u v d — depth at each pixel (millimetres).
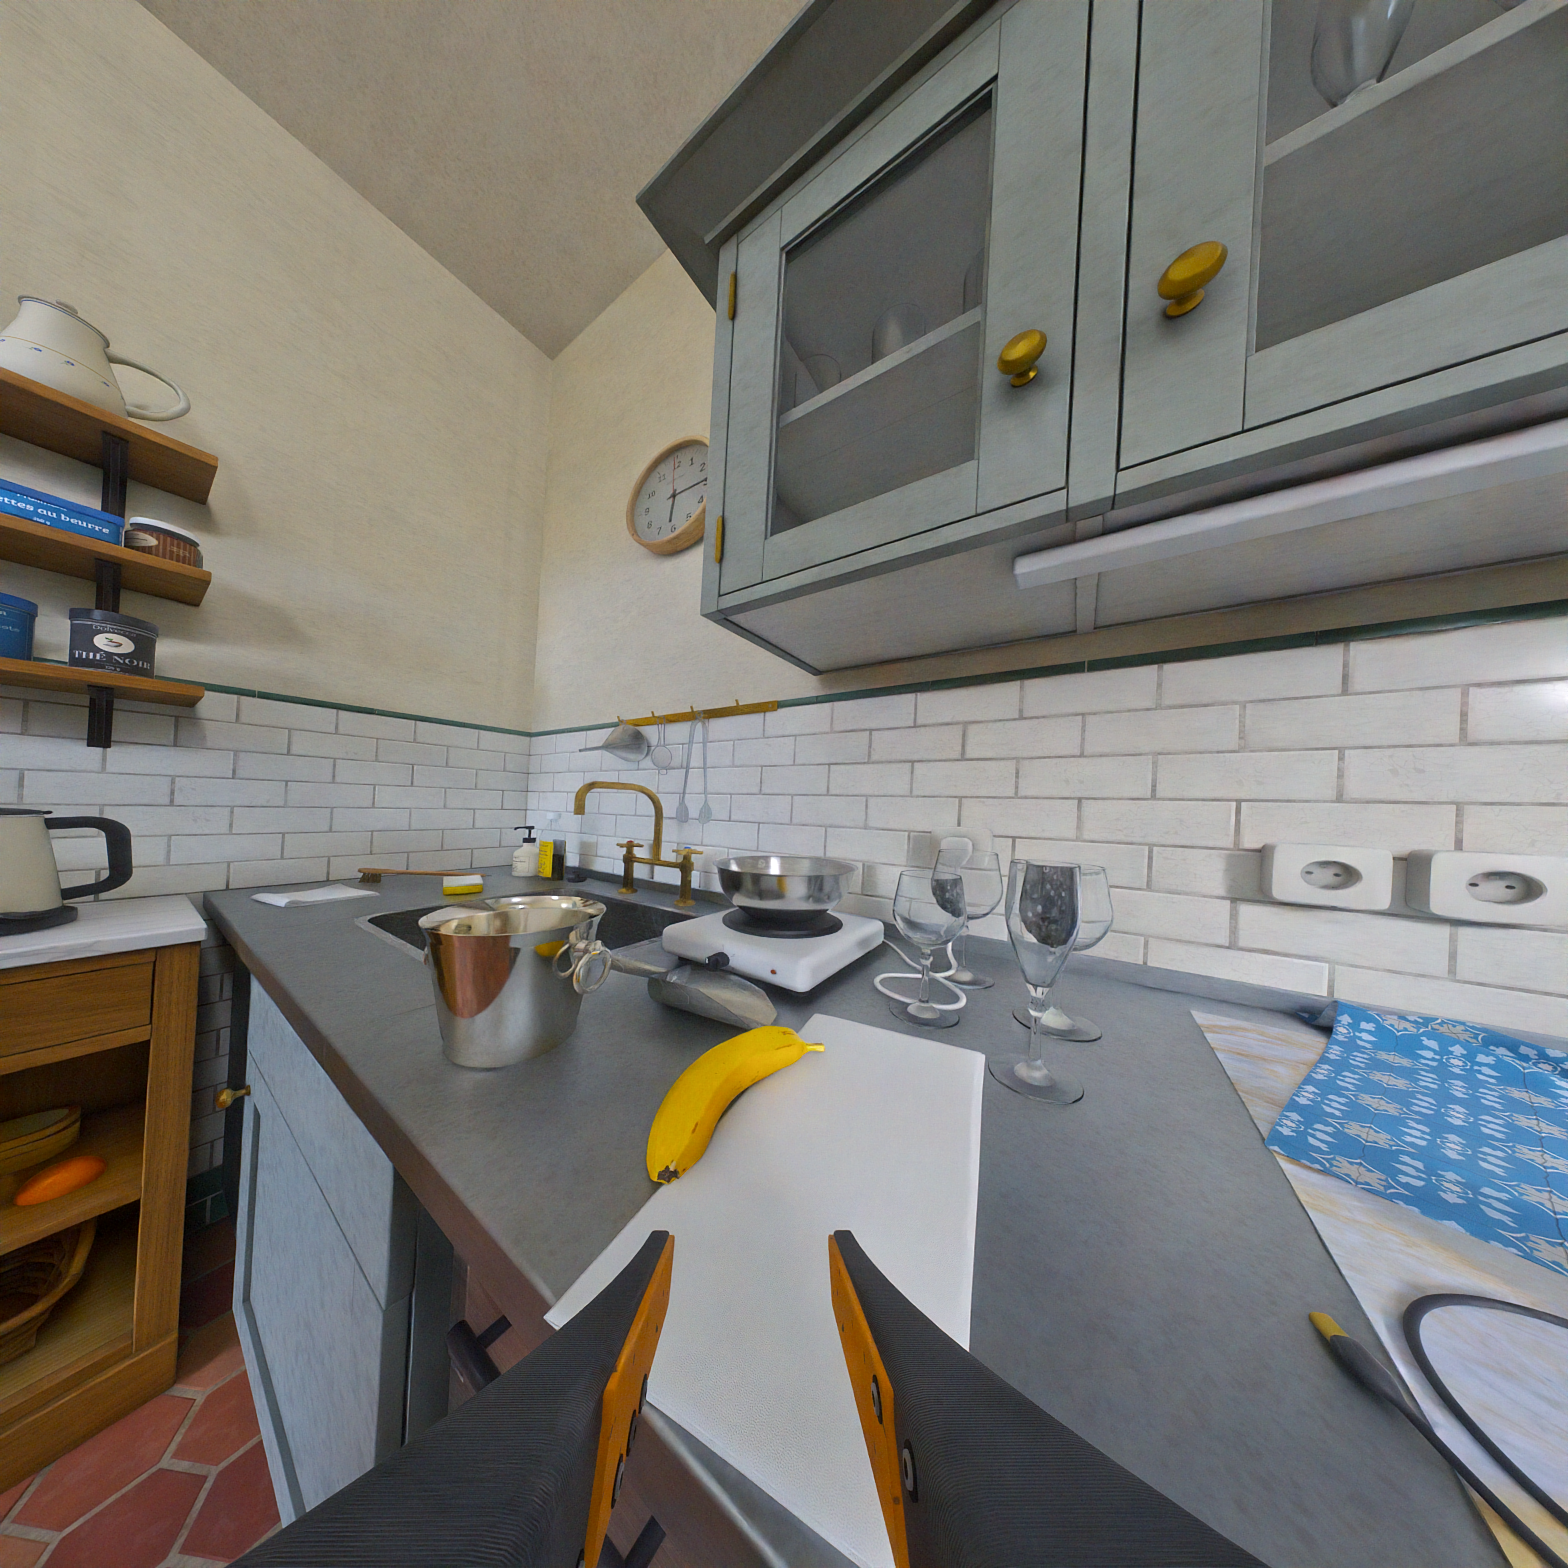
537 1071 338
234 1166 844
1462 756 434
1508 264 245
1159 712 562
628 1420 55
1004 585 487
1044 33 377
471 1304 348
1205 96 318
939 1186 242
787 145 499
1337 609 485
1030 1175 255
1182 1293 194
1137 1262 207
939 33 418
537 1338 187
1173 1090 339
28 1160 676
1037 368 370
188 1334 733
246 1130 687
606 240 1115
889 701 759
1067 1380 163
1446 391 255
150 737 836
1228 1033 429
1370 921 462
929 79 432
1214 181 314
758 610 568
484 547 1288
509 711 1362
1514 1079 359
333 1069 361
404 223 1094
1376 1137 291
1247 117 305
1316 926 483
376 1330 357
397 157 981
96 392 698
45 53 730
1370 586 460
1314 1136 290
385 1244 352
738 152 512
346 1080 342
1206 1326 182
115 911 736
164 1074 656
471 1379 257
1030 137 381
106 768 800
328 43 834
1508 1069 365
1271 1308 189
